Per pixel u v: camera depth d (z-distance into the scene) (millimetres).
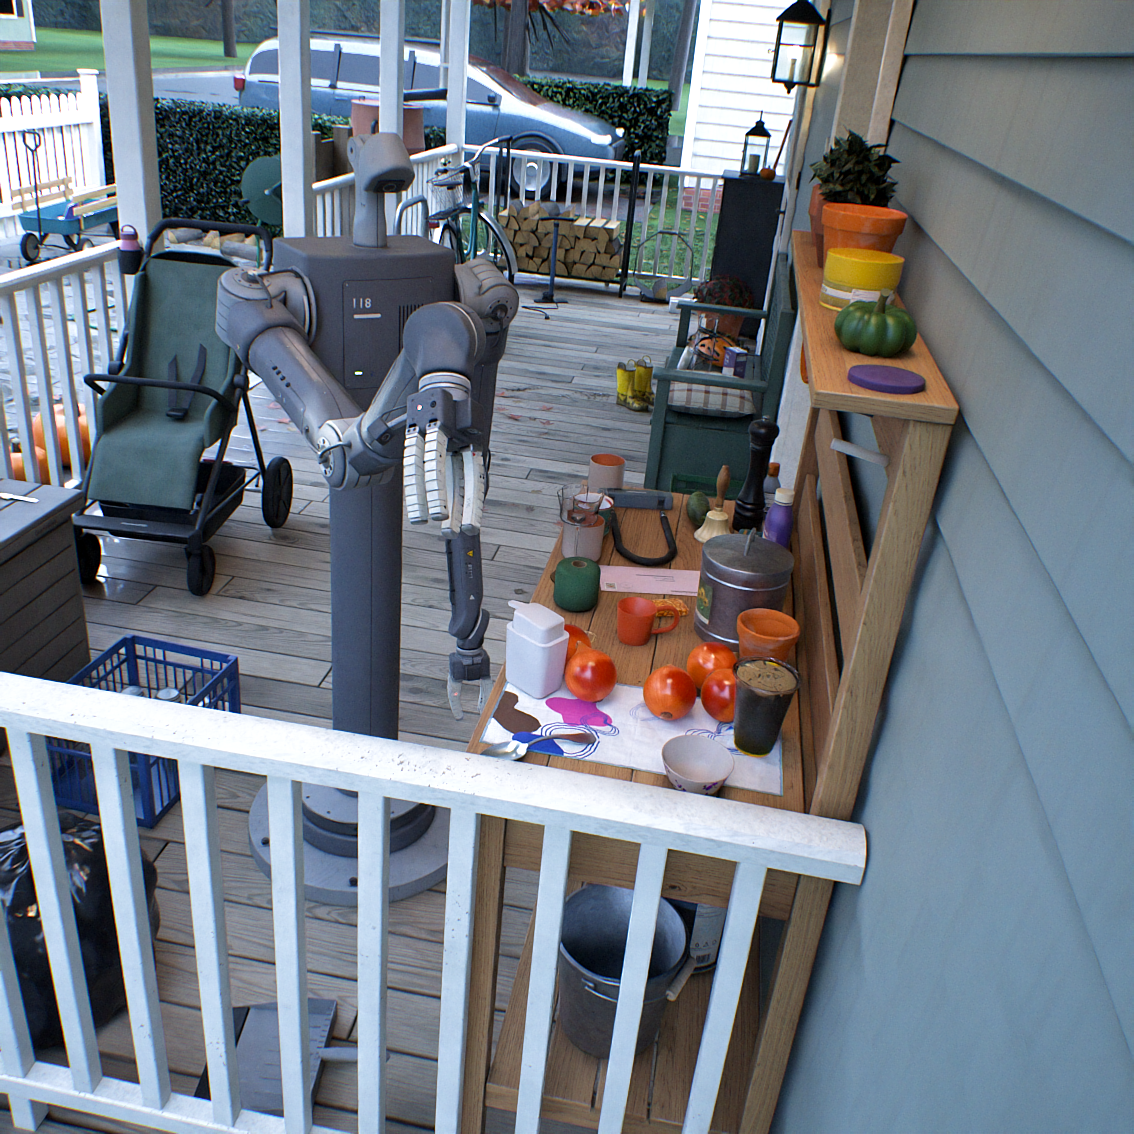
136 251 3735
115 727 1367
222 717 1381
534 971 1448
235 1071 1690
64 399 3793
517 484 4613
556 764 1464
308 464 4605
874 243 1550
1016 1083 701
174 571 3640
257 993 2115
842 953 1323
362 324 1914
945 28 1609
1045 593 802
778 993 1489
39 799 1471
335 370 1934
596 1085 1996
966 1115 793
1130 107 769
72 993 1639
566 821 1304
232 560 3747
